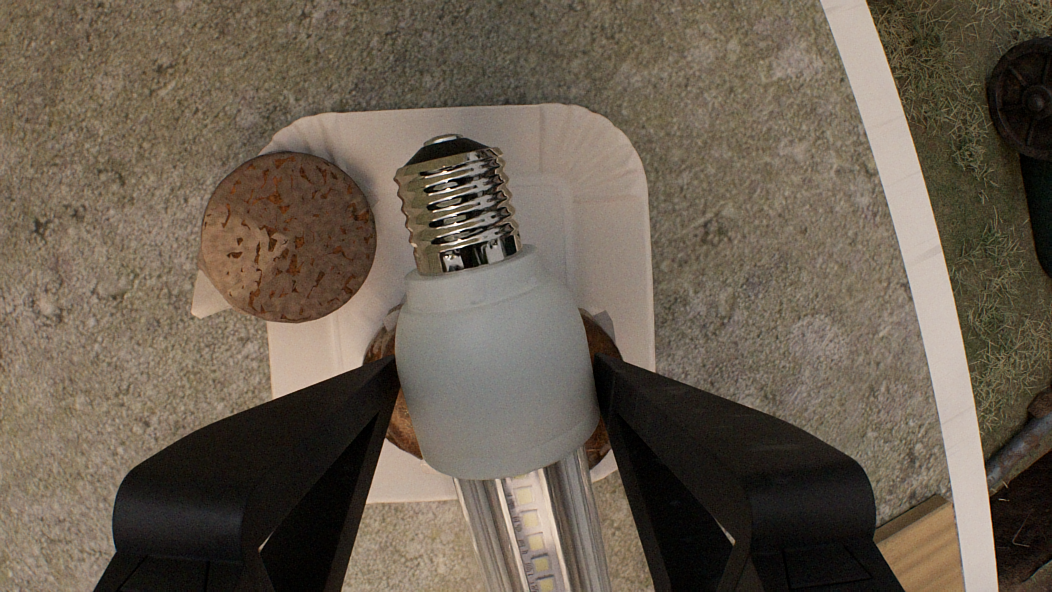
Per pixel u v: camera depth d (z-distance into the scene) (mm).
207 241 201
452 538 274
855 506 70
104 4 227
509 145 246
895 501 298
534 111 238
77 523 254
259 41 237
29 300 239
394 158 243
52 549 254
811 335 280
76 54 228
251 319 252
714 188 265
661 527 106
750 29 258
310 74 241
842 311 280
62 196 235
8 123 228
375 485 253
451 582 277
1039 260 1099
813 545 70
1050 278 1117
